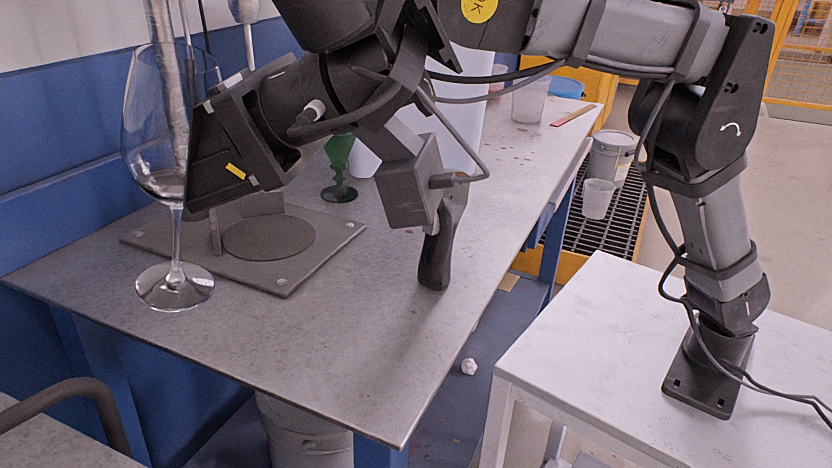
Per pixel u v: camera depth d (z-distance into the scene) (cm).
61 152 82.0
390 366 63.5
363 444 63.4
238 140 37.3
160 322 68.6
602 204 242.2
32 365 86.3
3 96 73.1
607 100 336.4
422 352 65.7
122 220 90.0
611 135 252.4
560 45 38.6
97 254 81.2
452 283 78.1
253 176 38.6
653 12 40.2
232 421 128.0
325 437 92.0
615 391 66.8
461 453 122.7
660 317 79.6
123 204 90.0
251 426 127.0
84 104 83.3
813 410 65.6
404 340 67.4
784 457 59.7
